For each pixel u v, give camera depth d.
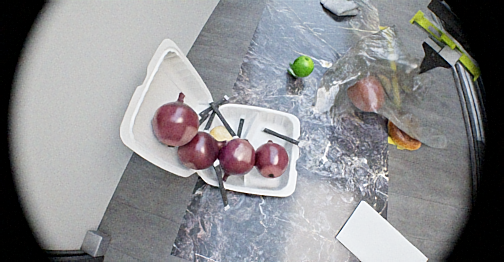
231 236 0.396
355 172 0.460
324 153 0.478
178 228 0.399
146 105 0.325
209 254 0.380
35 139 0.227
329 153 0.478
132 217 0.404
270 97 0.541
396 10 0.755
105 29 0.296
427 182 0.453
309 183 0.447
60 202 0.286
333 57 0.613
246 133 0.470
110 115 0.362
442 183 0.453
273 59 0.599
